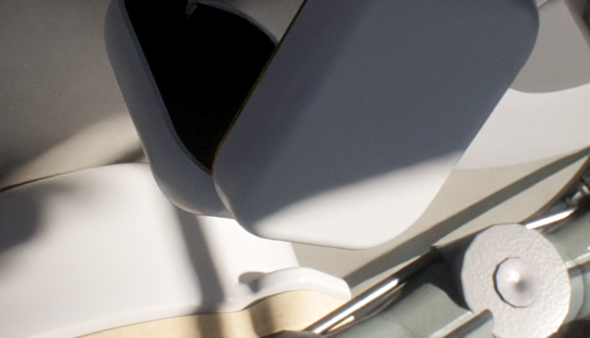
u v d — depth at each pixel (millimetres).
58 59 381
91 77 395
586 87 458
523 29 288
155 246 407
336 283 419
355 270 602
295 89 267
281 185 280
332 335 145
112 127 425
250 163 275
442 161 305
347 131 280
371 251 586
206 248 413
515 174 552
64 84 394
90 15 366
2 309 394
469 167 492
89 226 410
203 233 417
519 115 463
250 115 277
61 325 386
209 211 310
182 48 370
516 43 290
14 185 442
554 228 161
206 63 371
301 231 294
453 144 303
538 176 560
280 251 442
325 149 280
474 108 298
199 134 337
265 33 381
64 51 378
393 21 264
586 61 440
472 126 302
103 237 407
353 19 259
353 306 150
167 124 305
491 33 283
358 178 293
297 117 269
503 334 146
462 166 489
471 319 146
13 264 404
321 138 277
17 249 407
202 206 308
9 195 425
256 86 278
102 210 414
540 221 162
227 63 381
